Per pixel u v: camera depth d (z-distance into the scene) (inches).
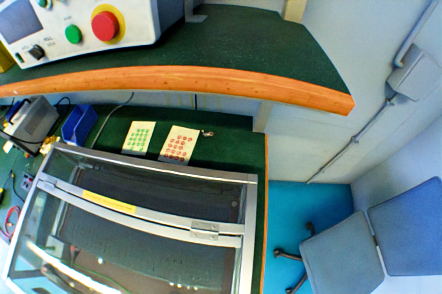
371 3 9.70
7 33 3.04
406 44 10.97
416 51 10.70
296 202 45.86
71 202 9.89
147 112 23.43
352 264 21.27
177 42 6.47
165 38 6.74
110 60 5.62
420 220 14.78
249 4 12.97
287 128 29.17
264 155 21.28
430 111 18.42
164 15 5.69
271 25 8.94
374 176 38.80
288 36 8.08
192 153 20.51
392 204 20.53
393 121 23.11
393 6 8.92
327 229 25.45
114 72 5.12
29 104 15.00
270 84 5.23
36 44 4.22
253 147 21.77
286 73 5.65
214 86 5.49
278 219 42.91
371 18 11.02
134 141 20.55
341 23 12.72
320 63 6.64
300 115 26.05
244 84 5.33
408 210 17.16
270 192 47.05
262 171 20.07
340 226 25.47
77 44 4.99
